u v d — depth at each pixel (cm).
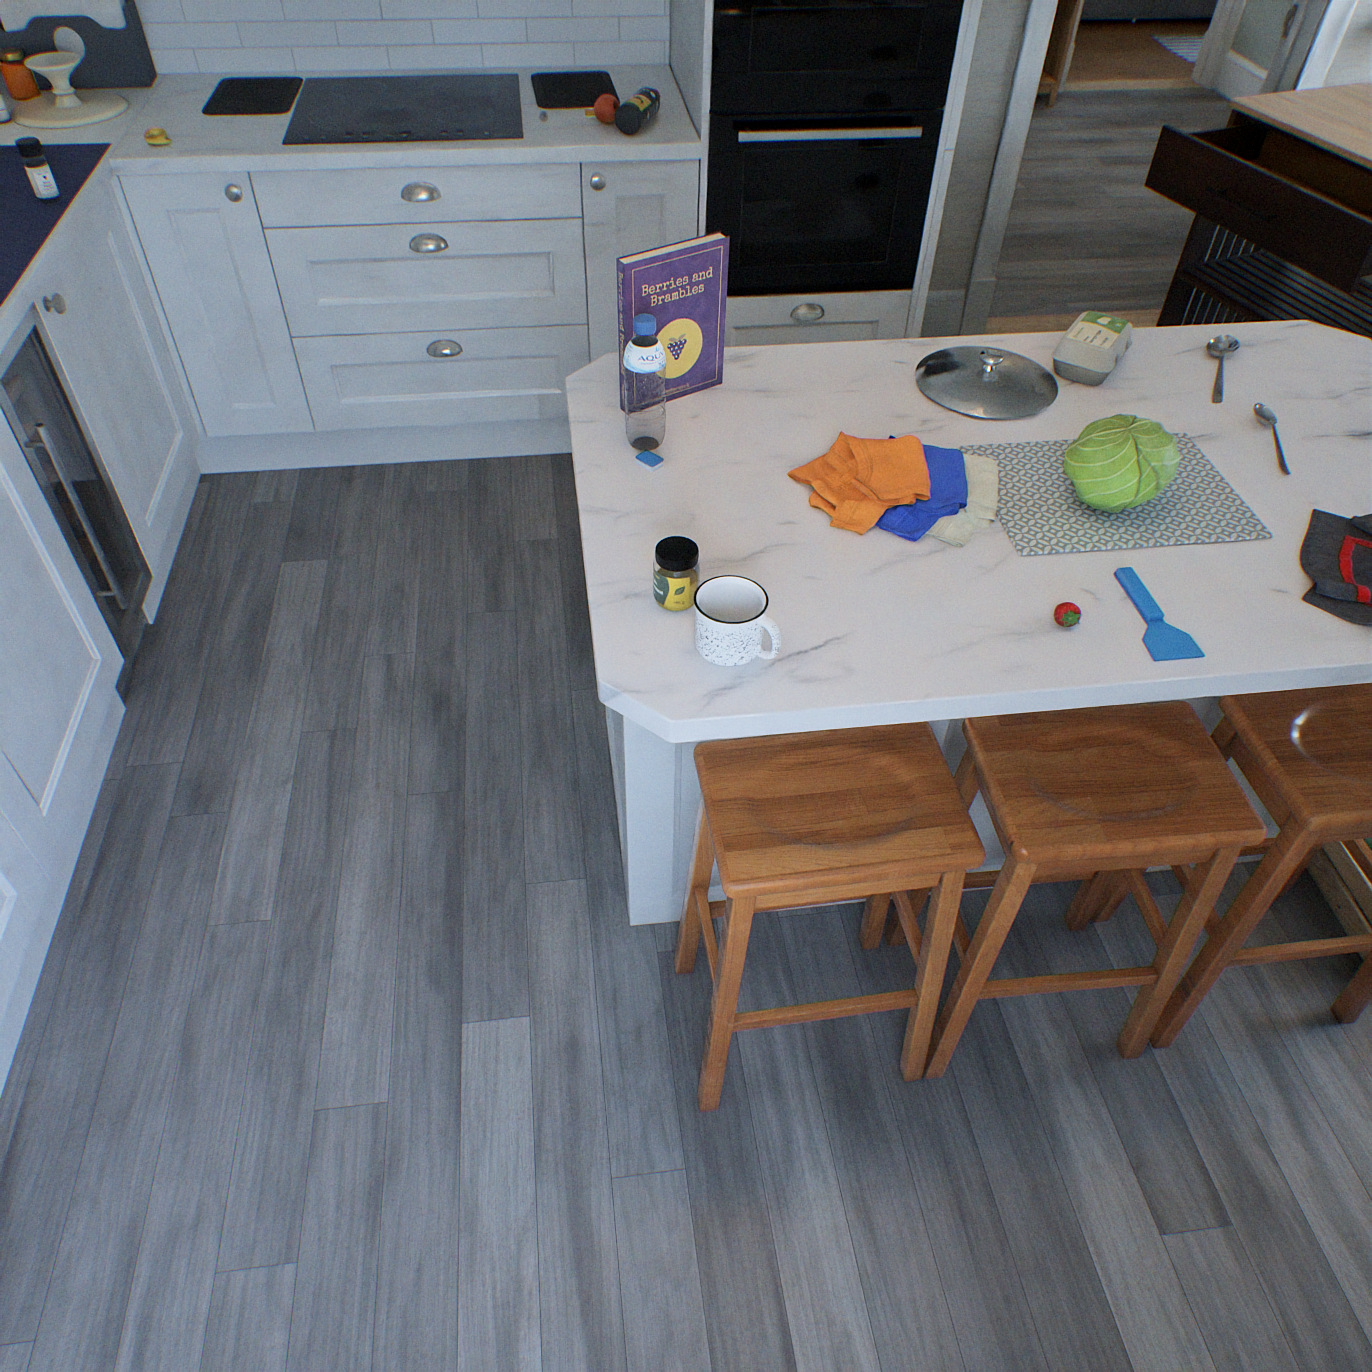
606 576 145.3
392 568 288.9
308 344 289.5
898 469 157.5
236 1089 187.2
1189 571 148.4
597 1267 168.2
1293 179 292.1
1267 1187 178.7
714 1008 165.2
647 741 173.5
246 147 256.3
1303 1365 160.5
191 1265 167.3
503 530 301.7
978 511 154.3
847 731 161.4
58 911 211.0
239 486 314.3
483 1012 198.3
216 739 244.5
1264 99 294.1
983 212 353.1
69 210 228.3
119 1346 159.4
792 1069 191.6
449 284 283.8
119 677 250.4
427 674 260.6
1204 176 278.6
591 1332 161.9
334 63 297.9
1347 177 279.5
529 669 262.5
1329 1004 202.6
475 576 287.2
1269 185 261.9
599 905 215.1
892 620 140.0
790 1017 170.7
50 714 205.8
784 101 261.6
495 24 296.4
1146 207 476.4
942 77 262.5
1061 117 560.3
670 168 269.4
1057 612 138.3
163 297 275.6
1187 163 282.5
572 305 291.5
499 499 312.1
